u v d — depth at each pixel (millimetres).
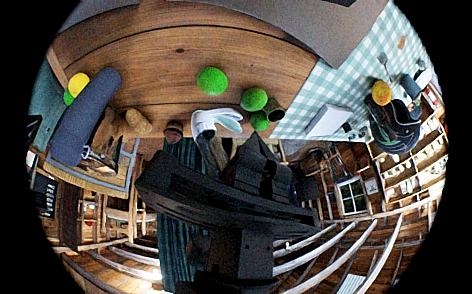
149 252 1592
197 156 1234
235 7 103
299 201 3783
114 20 62
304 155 3007
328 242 1345
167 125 322
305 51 178
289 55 191
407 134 144
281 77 241
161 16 99
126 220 1349
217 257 58
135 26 94
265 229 58
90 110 101
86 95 90
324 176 2975
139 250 1528
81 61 77
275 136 473
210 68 184
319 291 965
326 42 139
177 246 748
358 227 1479
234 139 1453
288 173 91
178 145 1243
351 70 193
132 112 231
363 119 396
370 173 1539
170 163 57
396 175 851
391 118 209
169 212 60
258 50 184
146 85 209
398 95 207
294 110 342
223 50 180
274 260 2903
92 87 100
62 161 51
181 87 239
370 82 207
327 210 2630
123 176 484
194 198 74
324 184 2853
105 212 1209
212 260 60
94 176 314
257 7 103
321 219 2674
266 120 311
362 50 132
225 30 146
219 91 210
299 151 2688
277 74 234
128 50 126
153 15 92
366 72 182
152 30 115
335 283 880
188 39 150
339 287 711
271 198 76
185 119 335
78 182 209
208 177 68
